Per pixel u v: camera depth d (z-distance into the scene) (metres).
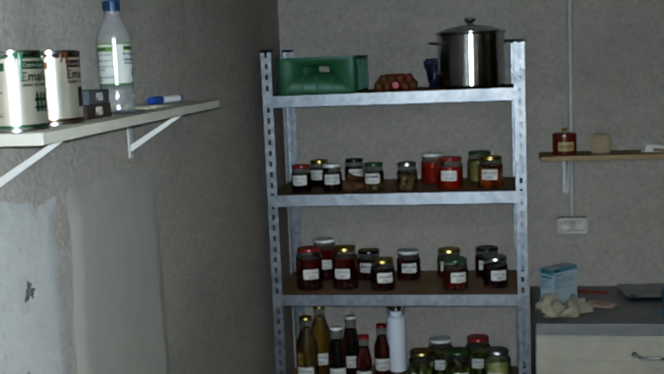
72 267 1.946
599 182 3.773
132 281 2.251
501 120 3.800
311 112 3.913
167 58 2.543
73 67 1.637
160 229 2.463
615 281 3.812
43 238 1.812
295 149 3.912
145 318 2.329
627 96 3.716
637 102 3.713
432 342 3.743
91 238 2.027
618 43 3.696
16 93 1.485
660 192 3.742
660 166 3.730
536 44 3.743
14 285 1.699
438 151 3.854
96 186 2.066
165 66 2.526
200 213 2.801
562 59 3.735
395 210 3.911
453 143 3.841
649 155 3.566
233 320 3.128
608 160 3.757
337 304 3.556
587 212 3.795
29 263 1.755
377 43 3.836
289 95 3.495
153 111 1.947
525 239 3.418
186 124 2.690
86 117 1.742
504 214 3.846
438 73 3.543
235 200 3.182
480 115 3.810
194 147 2.757
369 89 3.773
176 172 2.596
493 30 3.429
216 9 3.008
